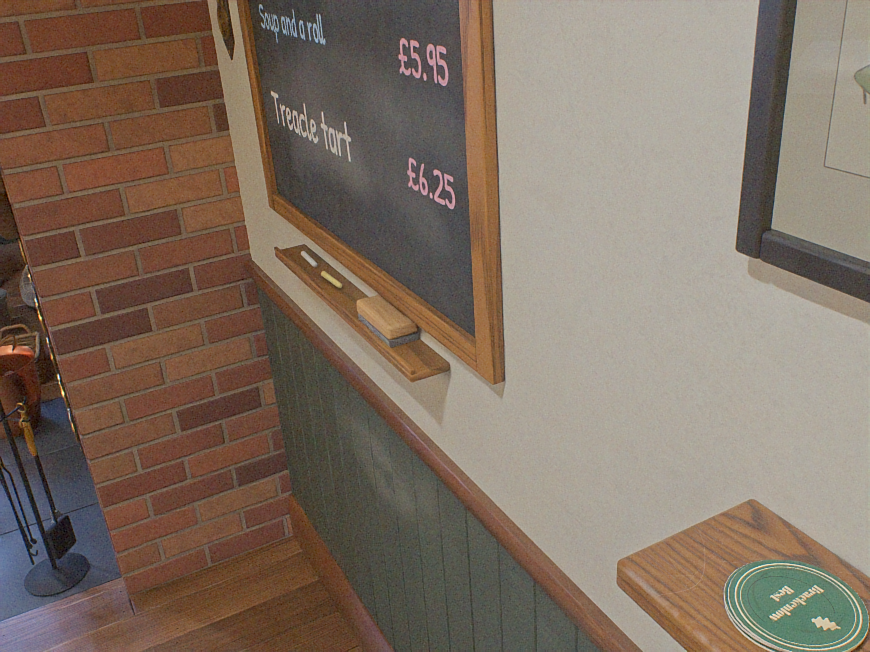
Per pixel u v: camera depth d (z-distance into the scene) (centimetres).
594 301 87.6
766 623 60.4
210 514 238.3
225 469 235.8
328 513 215.2
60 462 297.6
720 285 70.9
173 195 201.3
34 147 183.6
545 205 91.0
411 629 177.1
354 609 210.2
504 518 119.6
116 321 205.8
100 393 210.6
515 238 98.3
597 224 83.7
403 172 118.9
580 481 99.7
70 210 191.7
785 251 61.4
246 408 231.4
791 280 64.1
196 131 198.5
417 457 146.6
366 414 165.8
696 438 78.9
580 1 77.2
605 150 79.6
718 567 66.5
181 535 236.4
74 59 181.0
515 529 117.4
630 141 76.1
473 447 124.5
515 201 96.2
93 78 184.5
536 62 85.6
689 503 82.4
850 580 64.4
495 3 89.3
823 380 63.9
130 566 232.3
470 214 102.1
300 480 234.2
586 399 93.9
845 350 61.4
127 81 187.9
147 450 222.1
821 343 63.2
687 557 67.7
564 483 103.2
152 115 192.6
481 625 140.6
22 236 192.6
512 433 112.1
